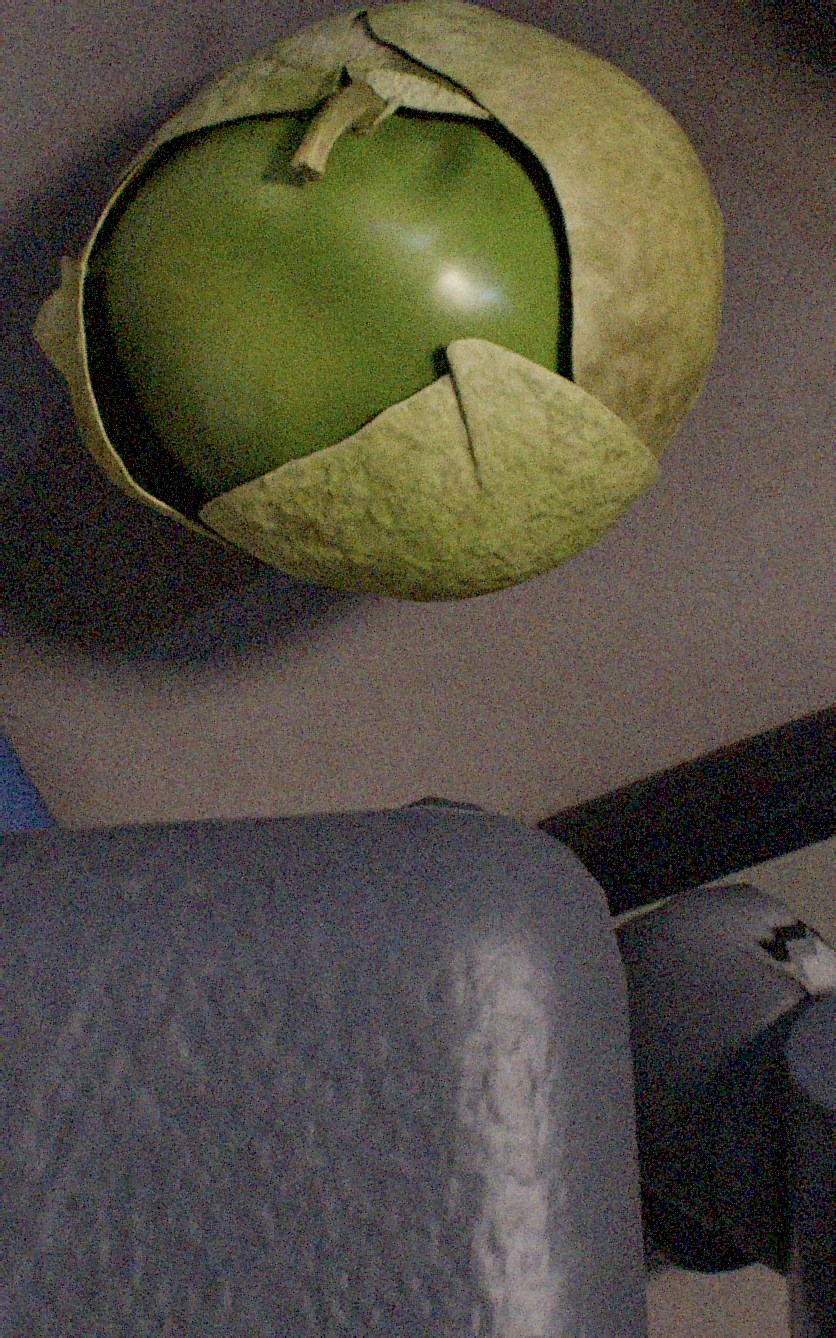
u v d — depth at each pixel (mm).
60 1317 61
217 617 394
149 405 343
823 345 382
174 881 62
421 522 332
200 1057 61
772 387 384
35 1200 61
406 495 330
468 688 397
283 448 332
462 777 401
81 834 64
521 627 394
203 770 401
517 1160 61
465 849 63
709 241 339
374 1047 61
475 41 337
